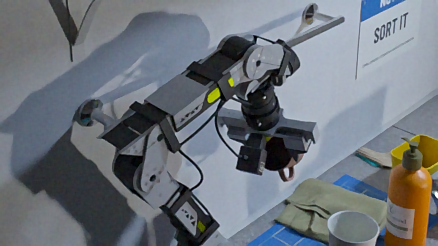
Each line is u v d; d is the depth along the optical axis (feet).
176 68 4.266
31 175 3.701
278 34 4.899
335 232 4.448
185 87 3.727
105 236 4.209
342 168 5.790
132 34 3.944
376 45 5.882
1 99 3.450
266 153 4.161
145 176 3.556
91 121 3.847
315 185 5.458
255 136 4.191
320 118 5.573
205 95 3.686
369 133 6.212
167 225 4.589
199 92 3.669
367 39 5.753
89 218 4.078
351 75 5.737
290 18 4.949
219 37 4.470
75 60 3.696
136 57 4.010
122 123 3.624
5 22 3.355
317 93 5.448
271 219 5.217
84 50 3.721
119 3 3.819
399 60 6.254
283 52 4.006
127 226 4.322
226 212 5.011
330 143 5.782
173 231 4.648
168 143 3.599
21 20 3.414
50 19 3.531
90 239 4.128
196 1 4.237
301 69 5.209
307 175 5.658
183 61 4.293
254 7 4.638
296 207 5.299
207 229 3.977
